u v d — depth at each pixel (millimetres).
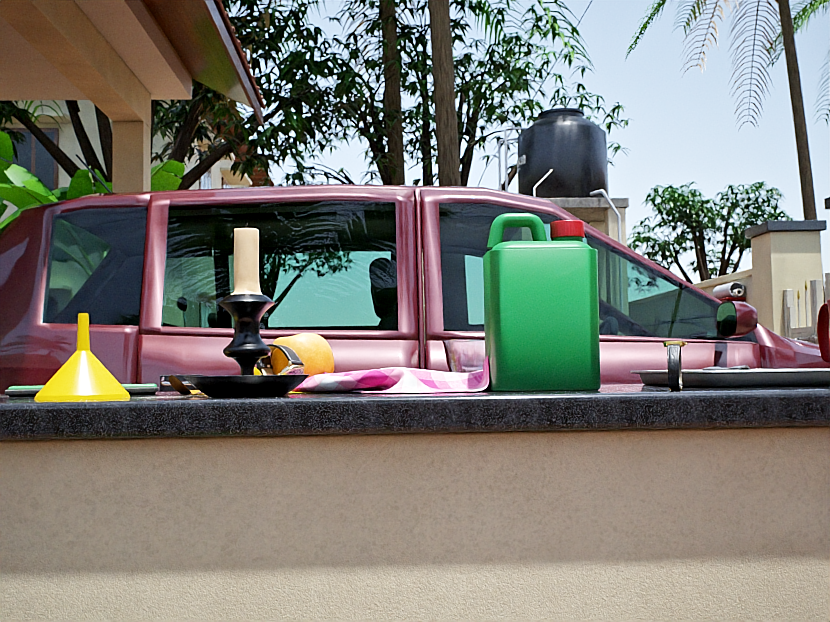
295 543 1072
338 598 1070
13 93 7134
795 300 6614
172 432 1045
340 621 1068
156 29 6186
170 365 2993
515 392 1152
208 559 1068
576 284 1193
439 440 1083
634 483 1088
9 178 11280
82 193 10338
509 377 1184
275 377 1107
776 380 1217
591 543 1082
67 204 3170
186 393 1346
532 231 1237
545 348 1188
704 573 1085
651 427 1065
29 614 1058
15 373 2997
